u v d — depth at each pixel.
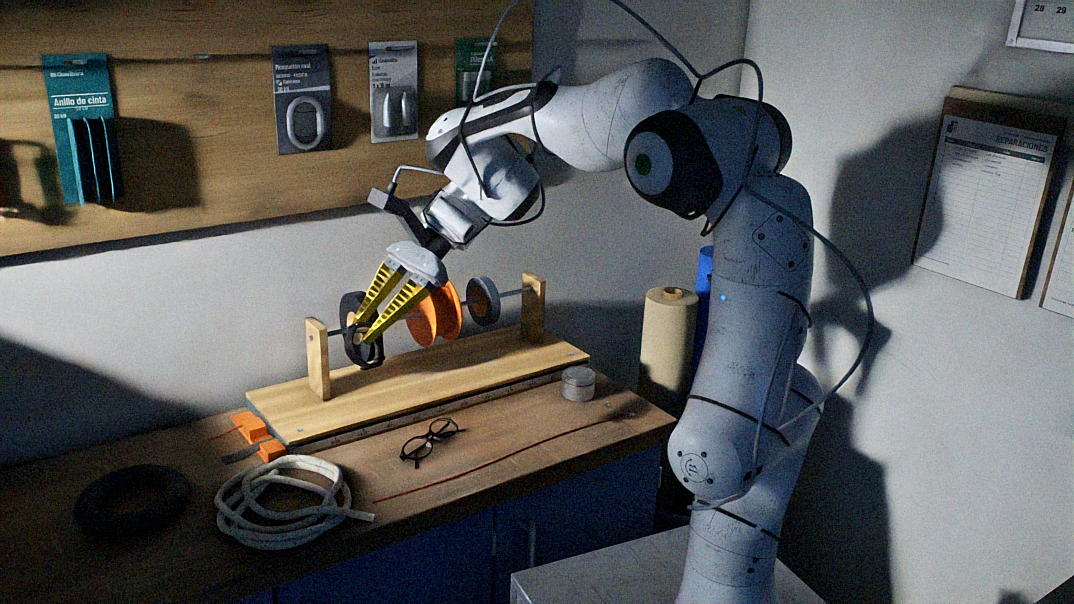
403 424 1.599
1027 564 1.791
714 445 0.988
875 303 1.958
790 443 1.059
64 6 1.279
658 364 1.925
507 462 1.509
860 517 2.103
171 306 1.529
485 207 1.332
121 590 1.190
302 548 1.283
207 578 1.218
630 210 2.071
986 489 1.831
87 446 1.525
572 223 1.983
